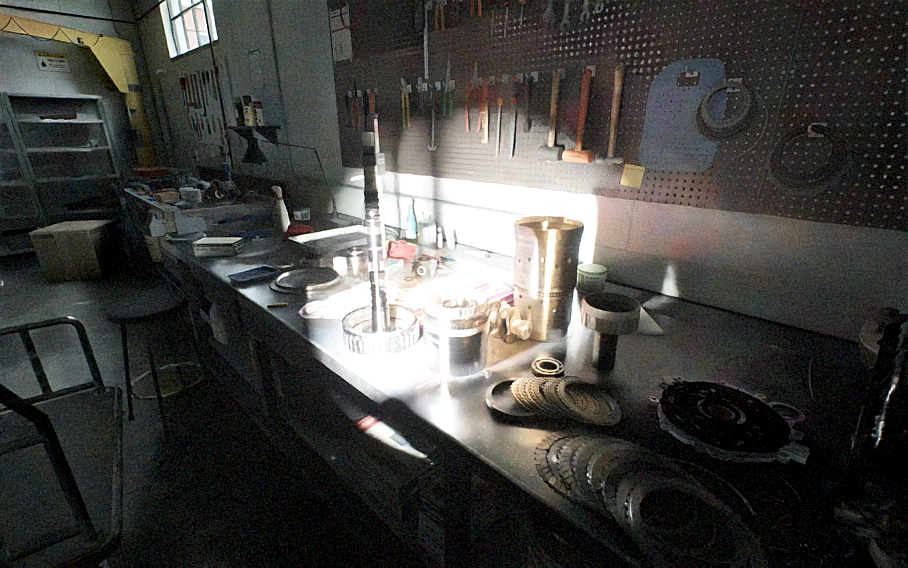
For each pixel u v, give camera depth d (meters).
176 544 1.605
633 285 1.698
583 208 1.769
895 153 1.093
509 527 1.443
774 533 0.672
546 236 1.155
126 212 4.810
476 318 1.052
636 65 1.472
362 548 1.588
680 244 1.535
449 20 1.990
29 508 1.409
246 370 2.378
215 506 1.765
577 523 0.691
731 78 1.294
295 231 2.430
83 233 4.238
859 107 1.118
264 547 1.593
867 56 1.086
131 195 4.006
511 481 0.779
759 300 1.405
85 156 5.610
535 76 1.749
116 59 5.240
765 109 1.248
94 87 5.510
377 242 1.168
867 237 1.184
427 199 2.409
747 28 1.239
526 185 1.915
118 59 5.266
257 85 3.604
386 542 1.396
